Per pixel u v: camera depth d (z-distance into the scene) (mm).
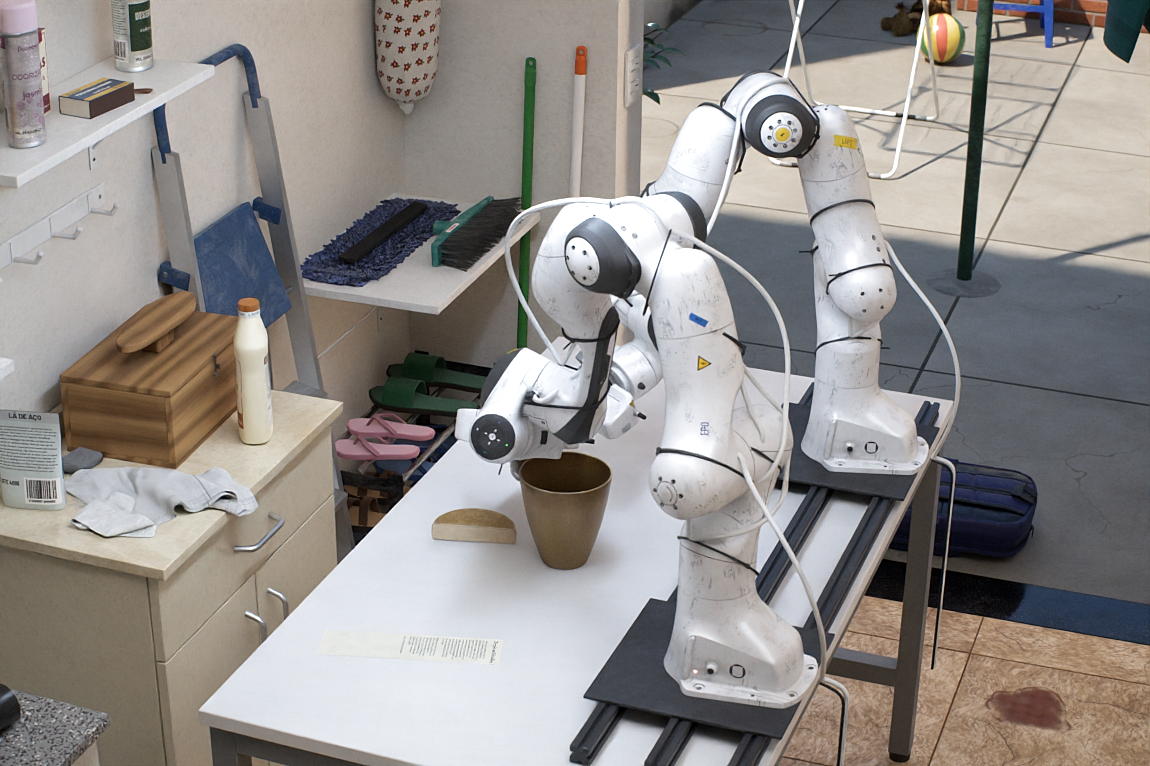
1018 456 5587
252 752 3048
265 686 3100
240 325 3529
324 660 3168
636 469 3745
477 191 4857
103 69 3527
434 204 4734
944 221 7182
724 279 6679
